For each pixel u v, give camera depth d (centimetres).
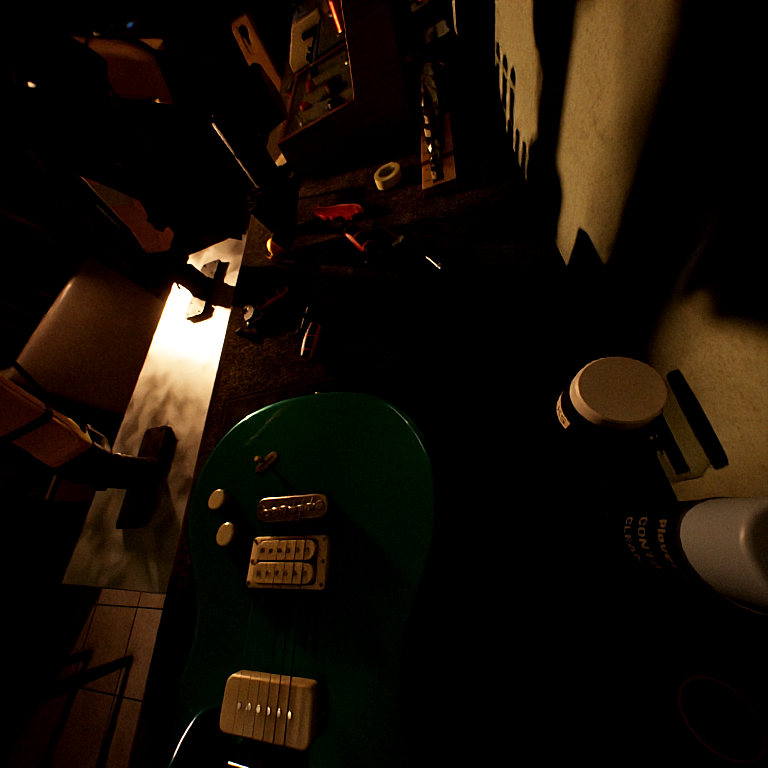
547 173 37.5
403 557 25.3
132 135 29.6
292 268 59.6
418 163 58.2
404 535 26.1
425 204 52.4
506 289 39.3
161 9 322.7
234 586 29.5
